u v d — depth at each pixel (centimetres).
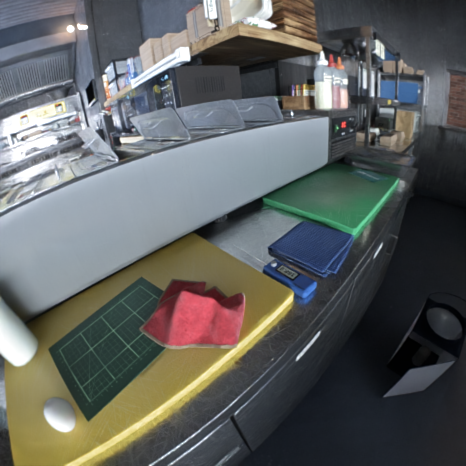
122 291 42.2
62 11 155.8
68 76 266.2
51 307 41.5
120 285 44.1
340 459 63.9
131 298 40.3
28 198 30.7
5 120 202.9
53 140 294.5
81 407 21.9
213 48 71.0
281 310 37.1
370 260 64.4
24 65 195.0
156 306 38.3
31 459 13.7
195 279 44.0
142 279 44.9
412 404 75.0
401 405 76.7
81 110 273.5
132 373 27.1
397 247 179.9
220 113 62.4
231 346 29.6
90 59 171.5
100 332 33.4
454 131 183.0
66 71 257.2
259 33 61.9
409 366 91.3
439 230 190.7
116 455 18.4
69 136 299.8
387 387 87.0
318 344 53.2
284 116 86.8
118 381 25.9
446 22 135.2
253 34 60.7
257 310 36.0
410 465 50.9
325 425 79.2
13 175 242.9
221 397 25.8
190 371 27.7
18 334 25.8
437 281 137.3
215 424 24.3
